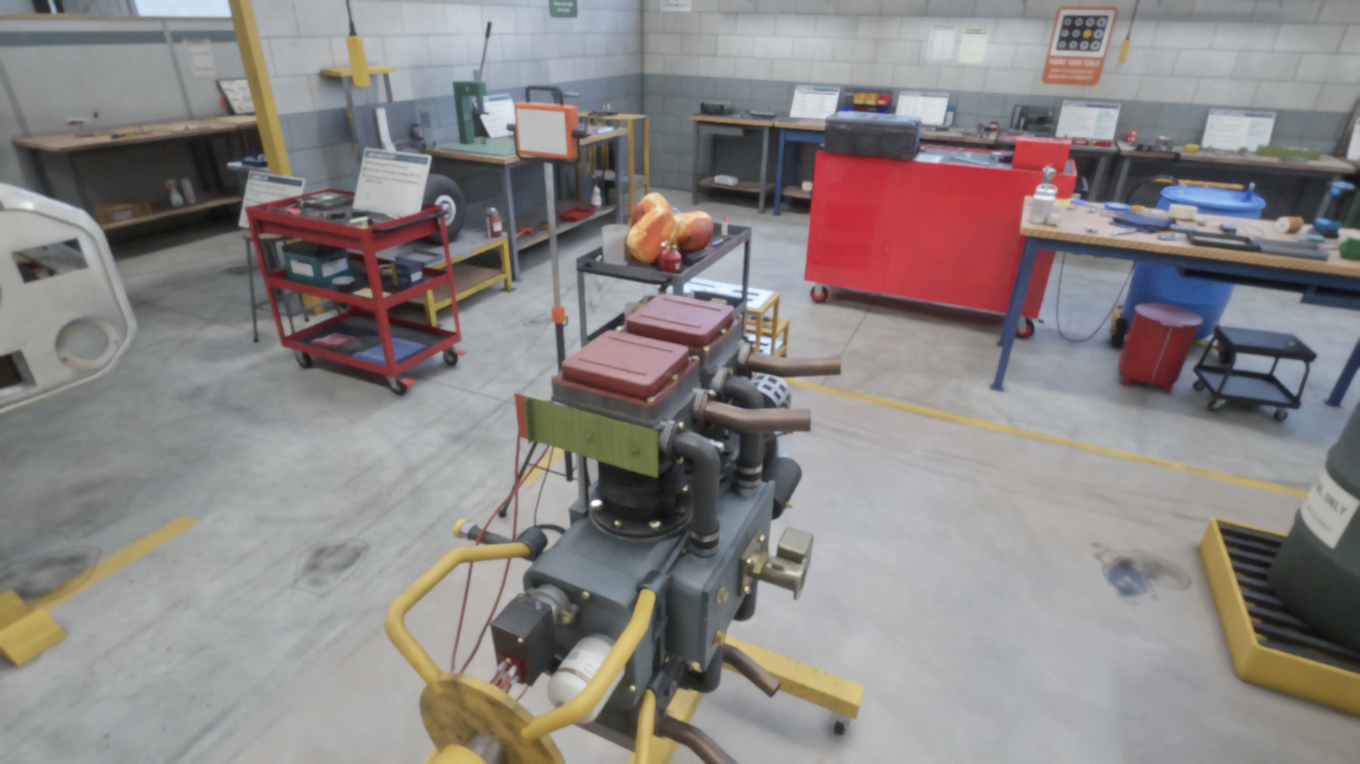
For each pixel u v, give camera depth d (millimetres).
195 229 6201
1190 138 5833
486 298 4841
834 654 2177
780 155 6785
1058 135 6084
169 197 6102
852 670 2125
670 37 7327
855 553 2593
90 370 1940
